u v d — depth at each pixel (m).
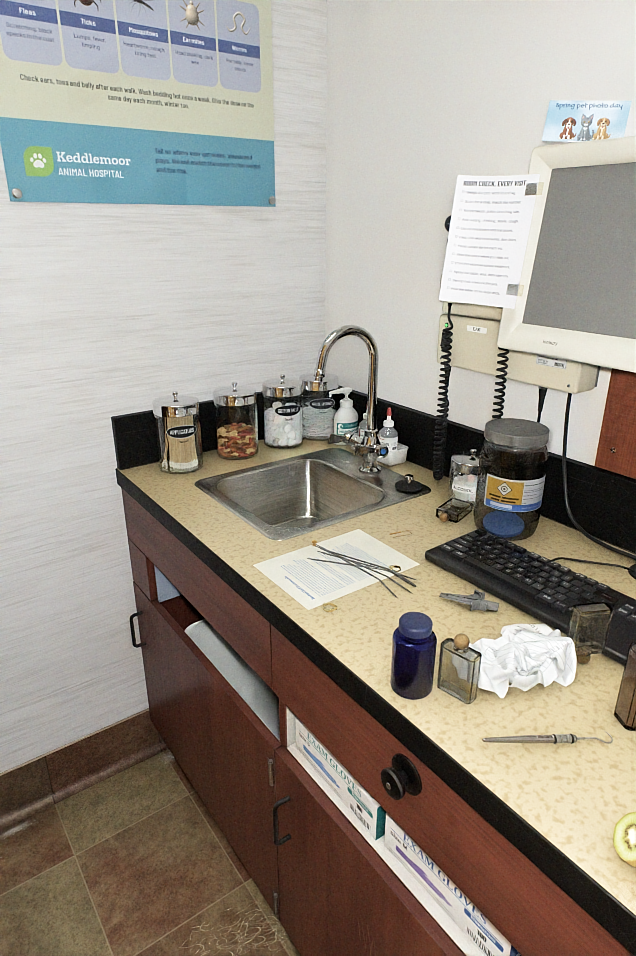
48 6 1.151
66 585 1.525
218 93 1.377
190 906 1.414
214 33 1.334
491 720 0.739
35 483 1.406
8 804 1.612
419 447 1.512
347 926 1.012
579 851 0.584
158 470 1.494
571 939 0.603
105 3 1.202
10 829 1.595
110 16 1.213
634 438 1.067
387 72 1.361
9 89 1.154
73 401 1.400
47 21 1.157
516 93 1.127
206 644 1.604
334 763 0.994
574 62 1.032
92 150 1.265
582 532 1.158
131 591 1.638
